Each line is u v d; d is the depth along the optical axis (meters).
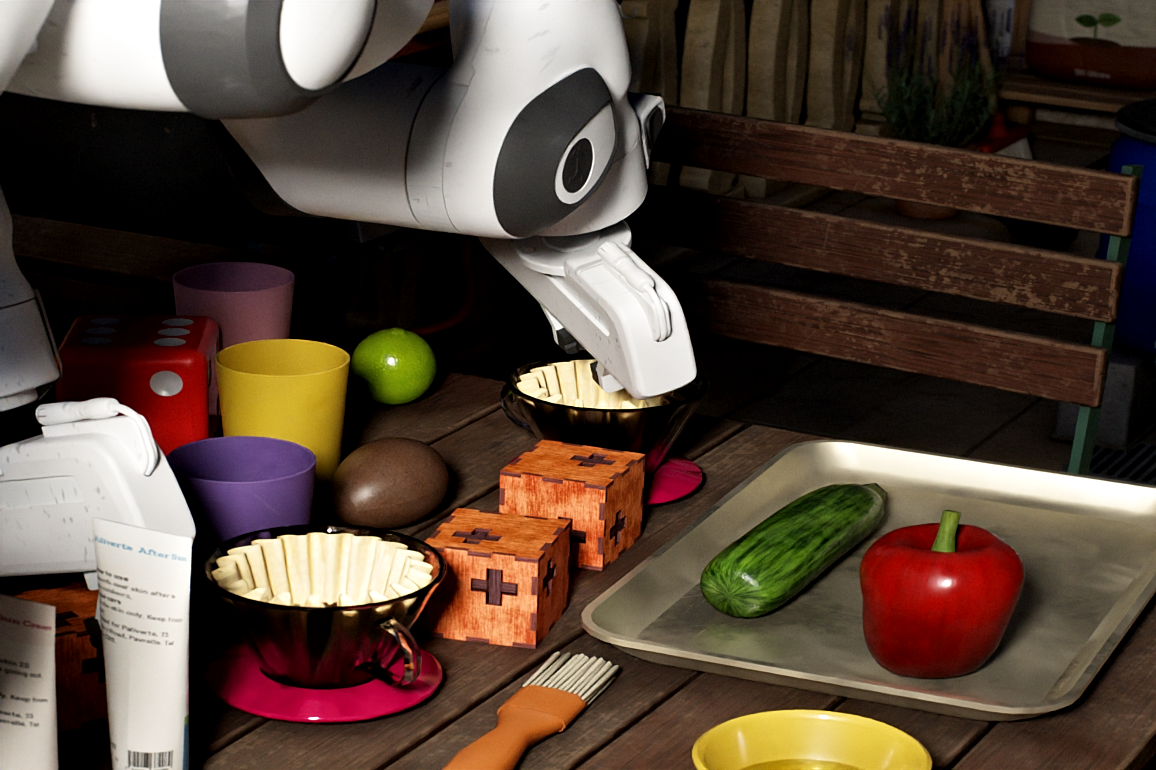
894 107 4.885
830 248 2.177
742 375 4.028
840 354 2.191
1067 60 5.395
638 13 4.372
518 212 1.352
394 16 1.147
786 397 3.935
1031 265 2.090
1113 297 2.064
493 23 1.366
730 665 1.375
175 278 1.763
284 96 0.977
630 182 1.475
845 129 5.217
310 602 1.309
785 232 2.193
